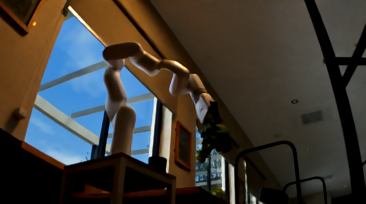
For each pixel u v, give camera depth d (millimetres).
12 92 1384
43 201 1402
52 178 1520
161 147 2989
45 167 1494
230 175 4827
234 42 3776
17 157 1323
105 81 1398
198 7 3306
